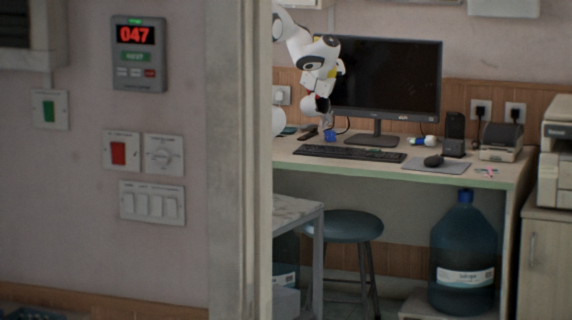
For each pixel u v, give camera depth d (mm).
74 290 2573
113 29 2353
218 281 2434
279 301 4328
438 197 4906
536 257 4418
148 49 2339
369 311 5078
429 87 4732
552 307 4446
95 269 2542
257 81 2359
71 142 2482
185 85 2364
